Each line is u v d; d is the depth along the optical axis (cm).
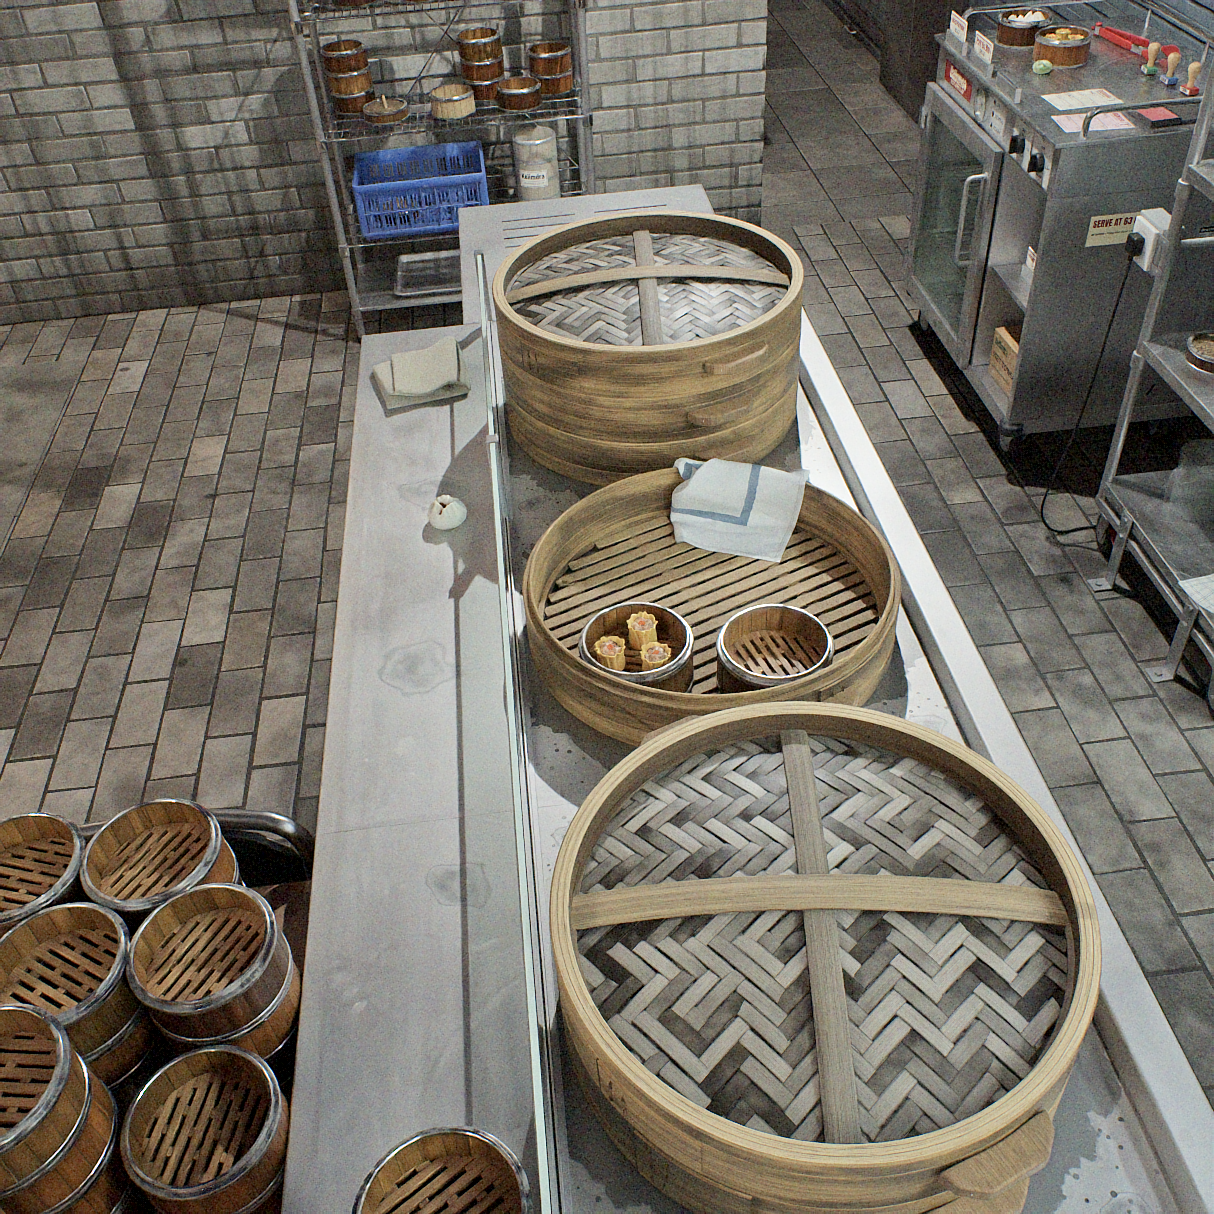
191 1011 101.5
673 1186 94.2
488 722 137.7
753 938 97.8
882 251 414.6
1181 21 291.2
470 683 142.7
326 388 366.0
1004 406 304.0
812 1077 89.8
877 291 392.5
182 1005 101.6
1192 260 274.9
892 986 94.1
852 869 102.1
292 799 242.4
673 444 165.4
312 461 335.9
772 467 172.8
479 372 198.3
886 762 113.1
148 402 365.6
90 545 311.8
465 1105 103.3
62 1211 95.6
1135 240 241.5
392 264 401.4
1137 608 270.3
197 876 112.1
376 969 114.0
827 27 612.1
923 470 315.1
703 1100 89.6
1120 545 268.4
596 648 135.0
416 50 367.9
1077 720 245.8
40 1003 106.4
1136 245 242.0
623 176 400.5
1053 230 266.2
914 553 150.7
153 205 389.5
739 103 388.8
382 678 144.3
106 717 263.6
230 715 261.5
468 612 152.5
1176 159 258.5
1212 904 211.5
